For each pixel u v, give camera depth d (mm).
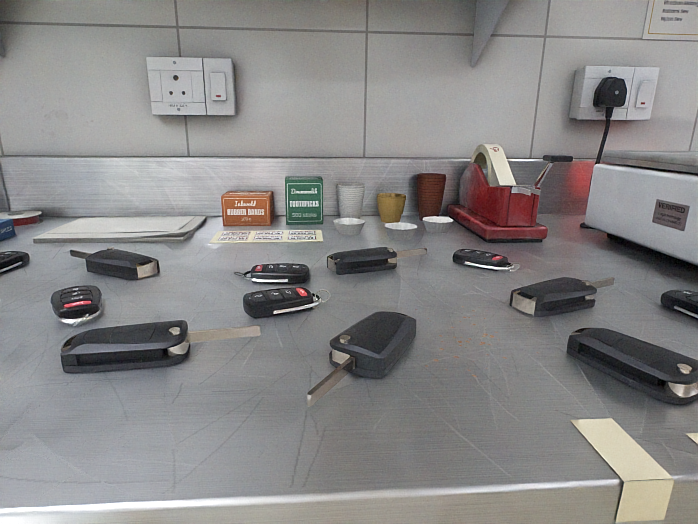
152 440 233
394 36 746
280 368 303
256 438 235
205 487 203
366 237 659
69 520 192
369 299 424
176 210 787
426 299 426
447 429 244
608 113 752
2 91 727
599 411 261
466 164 801
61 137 753
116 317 379
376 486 205
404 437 237
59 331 353
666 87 802
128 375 293
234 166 773
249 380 288
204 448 228
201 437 235
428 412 258
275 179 784
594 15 759
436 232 689
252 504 197
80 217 777
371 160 787
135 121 754
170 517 196
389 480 208
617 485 209
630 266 534
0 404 261
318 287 454
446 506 205
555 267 527
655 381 277
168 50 728
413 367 306
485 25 704
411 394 275
